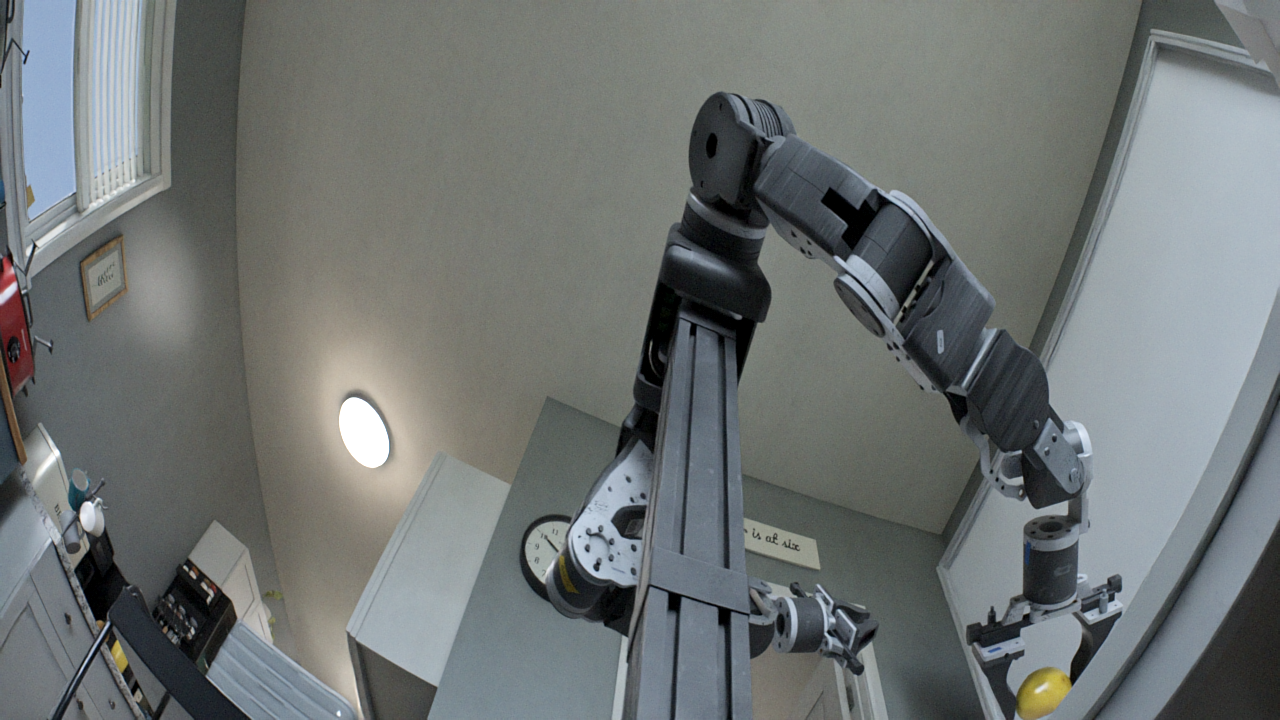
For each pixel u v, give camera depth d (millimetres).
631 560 510
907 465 2525
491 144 2040
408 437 2455
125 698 793
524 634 1458
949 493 2590
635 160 2077
